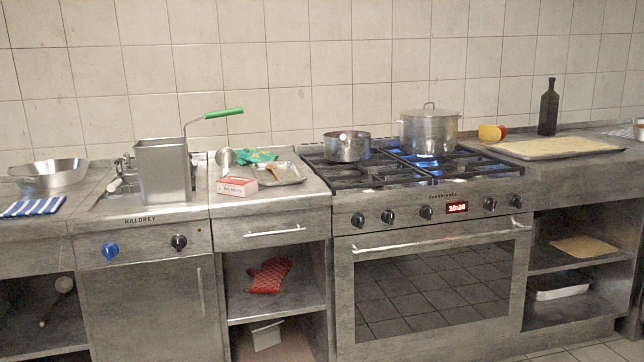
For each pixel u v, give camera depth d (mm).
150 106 1906
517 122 2371
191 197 1488
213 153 2003
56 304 1655
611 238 2043
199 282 1396
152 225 1352
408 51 2123
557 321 1943
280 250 2092
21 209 1361
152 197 1387
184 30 1862
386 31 2073
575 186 1710
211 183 1604
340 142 1844
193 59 1900
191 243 1396
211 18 1876
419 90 2188
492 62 2246
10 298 1694
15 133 1807
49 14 1731
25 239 1260
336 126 2131
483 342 1851
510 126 2367
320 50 2021
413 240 1588
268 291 1695
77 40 1776
